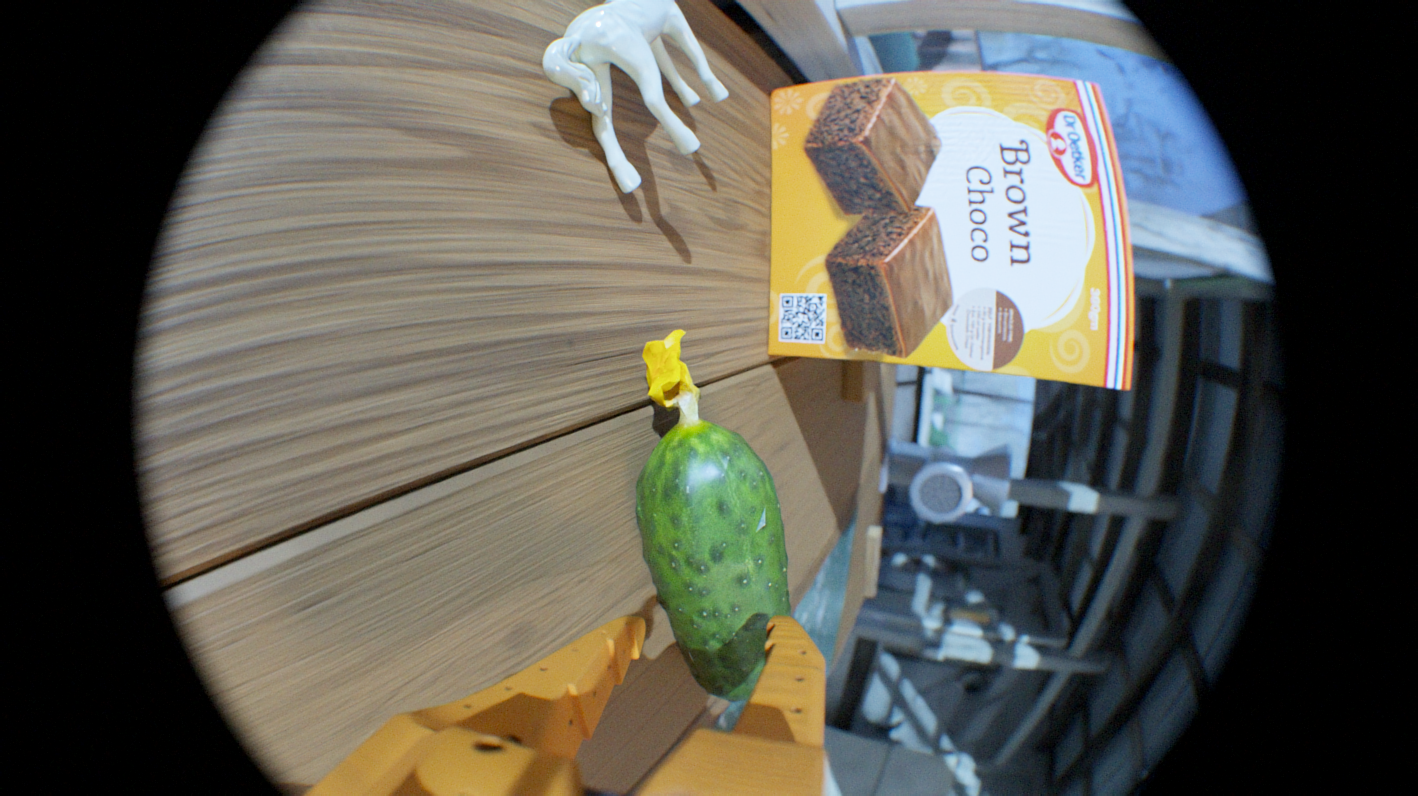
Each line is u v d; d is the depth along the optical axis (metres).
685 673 0.178
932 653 1.880
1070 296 0.131
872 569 0.679
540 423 0.101
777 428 0.235
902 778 1.562
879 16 0.168
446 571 0.079
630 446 0.131
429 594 0.075
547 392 0.102
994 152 0.137
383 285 0.062
